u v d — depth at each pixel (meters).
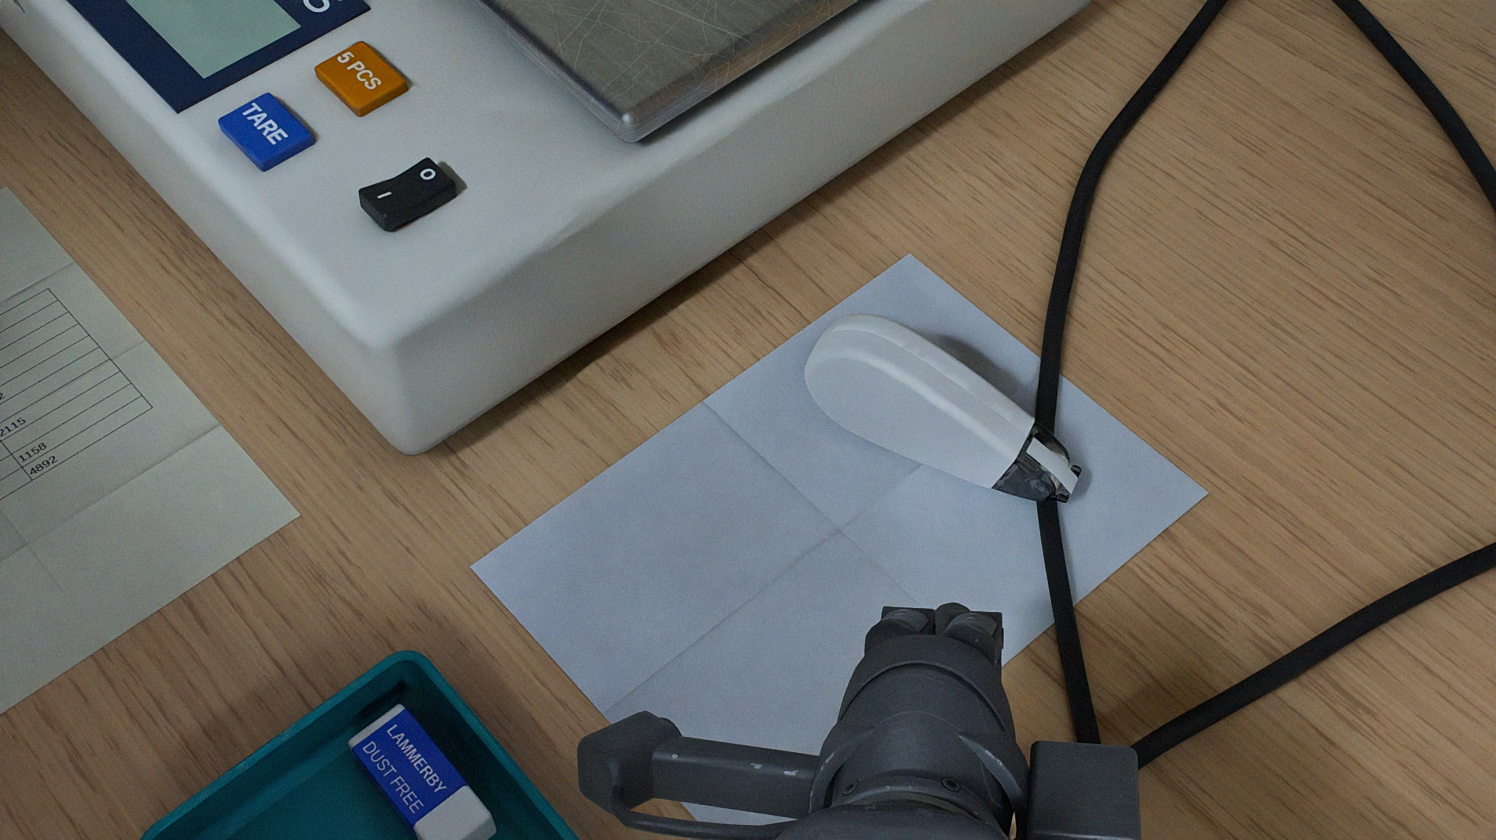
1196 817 0.473
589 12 0.537
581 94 0.523
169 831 0.463
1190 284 0.578
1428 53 0.635
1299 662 0.490
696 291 0.584
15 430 0.560
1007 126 0.623
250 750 0.494
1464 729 0.486
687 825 0.349
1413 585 0.505
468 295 0.502
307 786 0.483
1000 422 0.514
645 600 0.516
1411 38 0.639
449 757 0.487
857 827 0.315
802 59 0.547
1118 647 0.503
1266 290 0.576
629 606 0.515
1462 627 0.504
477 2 0.547
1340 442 0.541
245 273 0.558
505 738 0.493
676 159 0.529
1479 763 0.480
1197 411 0.549
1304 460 0.537
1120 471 0.536
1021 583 0.515
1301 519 0.525
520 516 0.535
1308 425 0.545
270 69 0.550
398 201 0.507
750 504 0.534
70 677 0.509
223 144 0.532
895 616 0.386
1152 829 0.472
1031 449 0.518
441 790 0.468
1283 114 0.621
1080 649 0.497
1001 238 0.593
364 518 0.537
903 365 0.509
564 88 0.532
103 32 0.559
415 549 0.529
